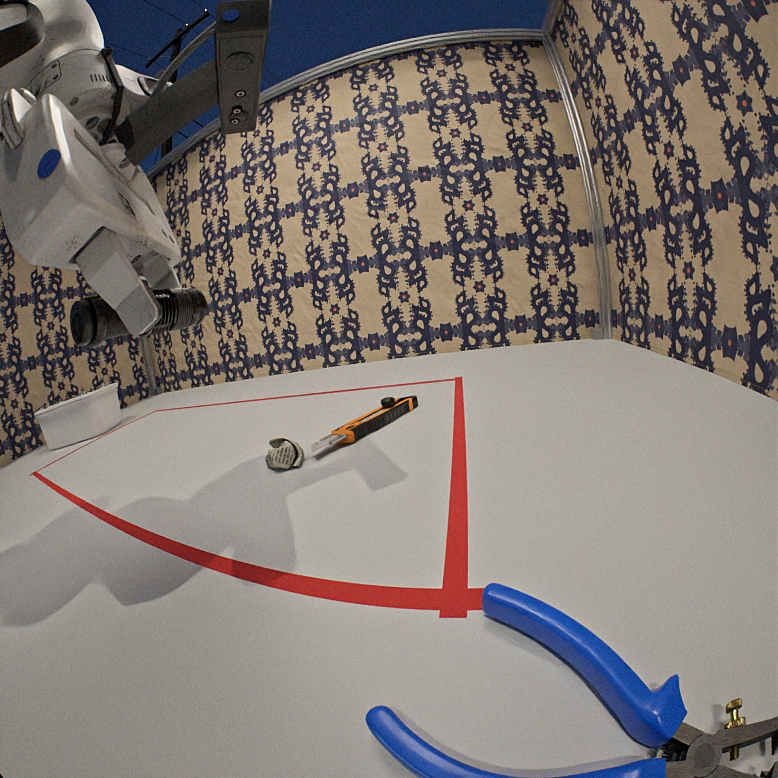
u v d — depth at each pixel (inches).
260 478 11.23
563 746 2.02
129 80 3.46
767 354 7.66
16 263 16.89
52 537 6.54
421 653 4.14
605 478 7.51
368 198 30.13
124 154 4.10
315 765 2.30
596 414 11.66
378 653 4.23
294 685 3.63
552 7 14.32
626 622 3.45
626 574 4.38
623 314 24.44
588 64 15.85
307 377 31.88
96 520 8.19
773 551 2.51
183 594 5.45
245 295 35.99
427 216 29.51
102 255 3.42
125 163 4.51
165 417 24.83
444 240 29.85
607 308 27.04
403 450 12.00
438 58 23.73
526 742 2.28
